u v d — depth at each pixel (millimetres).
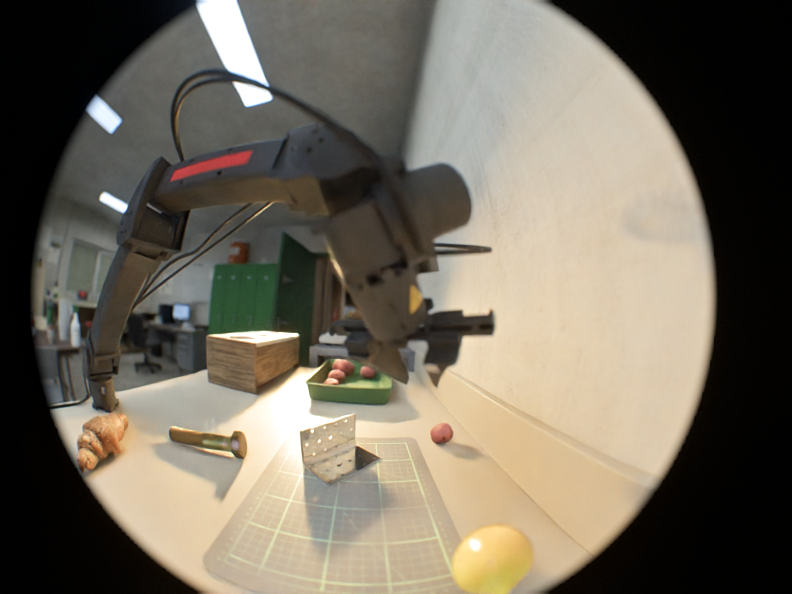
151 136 757
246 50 431
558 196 162
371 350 203
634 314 75
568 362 151
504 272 295
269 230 3290
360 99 1050
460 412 366
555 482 96
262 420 327
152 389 275
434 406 461
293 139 140
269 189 160
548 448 128
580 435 105
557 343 173
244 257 2977
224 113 936
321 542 93
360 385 626
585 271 136
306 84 874
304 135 139
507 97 191
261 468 190
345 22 420
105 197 968
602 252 112
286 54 593
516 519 92
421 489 178
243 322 2654
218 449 186
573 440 107
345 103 1084
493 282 329
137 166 986
